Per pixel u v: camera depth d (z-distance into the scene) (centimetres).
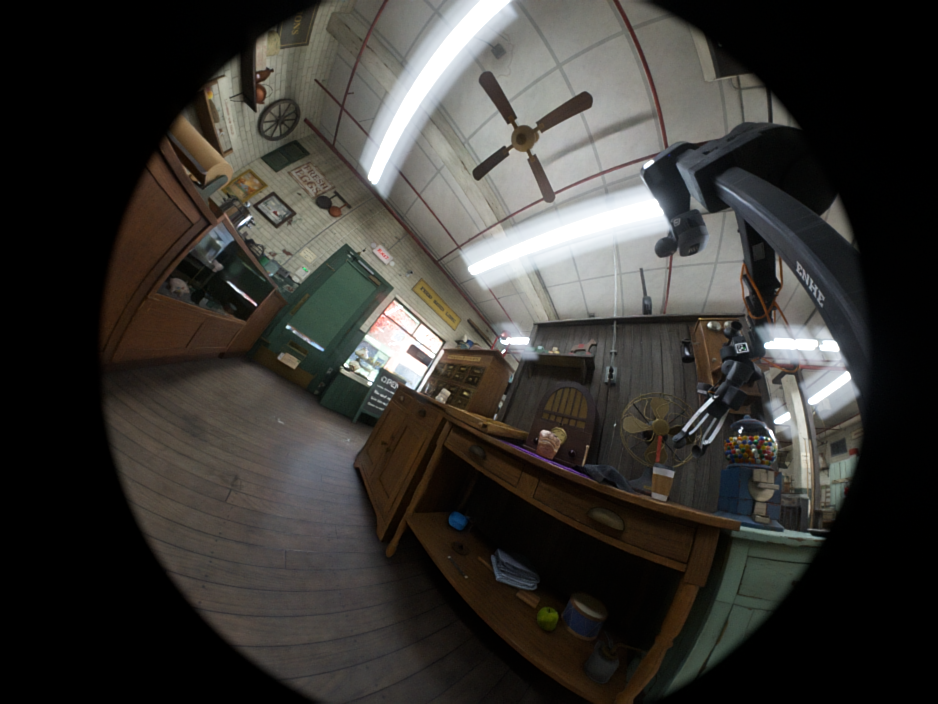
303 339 196.5
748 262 16.1
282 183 141.2
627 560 42.8
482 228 248.1
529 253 253.9
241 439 56.4
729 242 104.0
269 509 39.4
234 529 22.5
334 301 222.8
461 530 70.0
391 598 35.9
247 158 90.9
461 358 148.1
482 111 116.0
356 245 237.2
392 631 24.1
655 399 57.4
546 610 29.7
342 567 38.4
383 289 277.2
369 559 48.4
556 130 112.9
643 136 84.6
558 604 36.1
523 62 67.8
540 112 103.3
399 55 68.7
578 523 34.4
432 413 95.9
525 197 185.7
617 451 71.3
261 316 133.5
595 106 82.2
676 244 25.7
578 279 253.8
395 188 230.0
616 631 22.4
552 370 120.6
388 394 249.4
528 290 286.6
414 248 312.1
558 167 142.8
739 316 56.3
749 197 6.7
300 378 194.4
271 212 141.5
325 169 177.9
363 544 54.4
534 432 79.8
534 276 276.5
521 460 53.3
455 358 153.6
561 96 85.2
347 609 24.7
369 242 251.3
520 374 132.3
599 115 87.3
